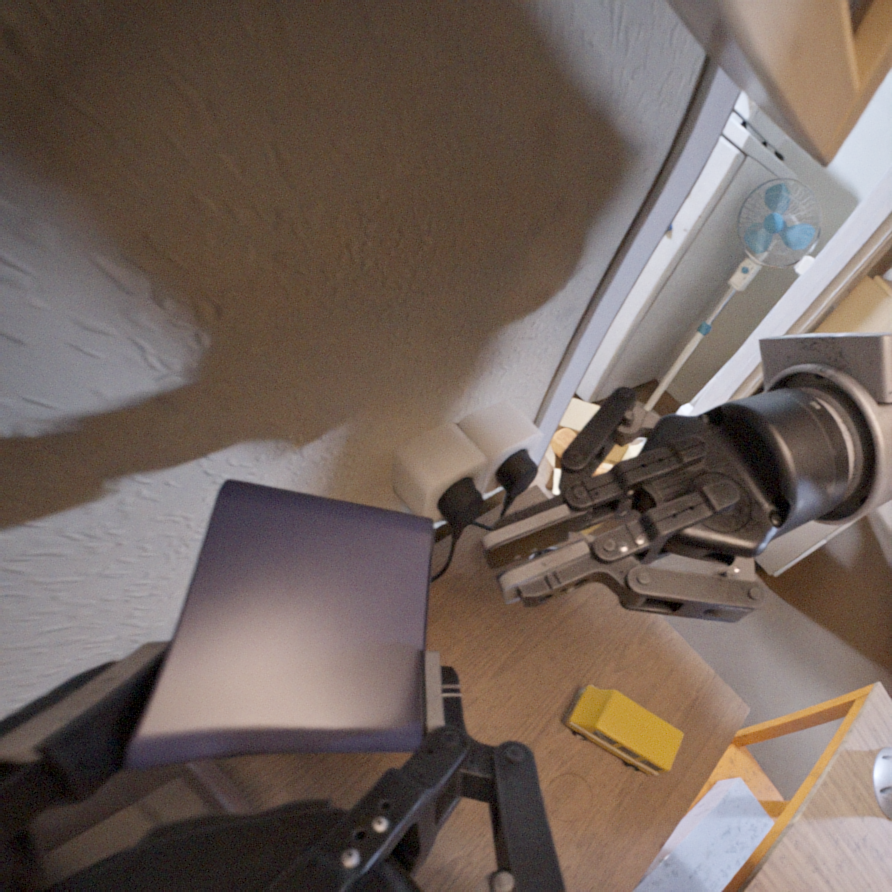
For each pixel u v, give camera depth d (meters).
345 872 0.068
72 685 0.093
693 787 0.480
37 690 0.219
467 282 0.232
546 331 0.346
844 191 1.325
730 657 1.627
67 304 0.124
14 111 0.103
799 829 0.627
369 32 0.124
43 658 0.206
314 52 0.120
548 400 0.448
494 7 0.139
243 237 0.135
